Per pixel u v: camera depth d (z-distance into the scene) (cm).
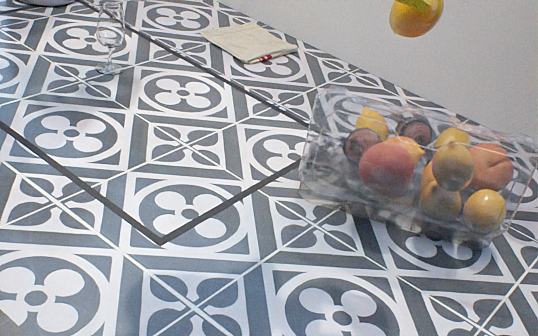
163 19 161.2
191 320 83.6
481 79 139.1
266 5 167.5
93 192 101.5
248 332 83.5
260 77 143.9
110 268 88.8
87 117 118.9
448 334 89.1
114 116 120.7
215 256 94.1
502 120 139.2
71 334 78.8
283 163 117.1
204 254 94.1
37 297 82.6
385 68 152.3
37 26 146.2
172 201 102.9
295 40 164.2
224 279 90.6
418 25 85.5
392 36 148.6
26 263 87.0
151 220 98.3
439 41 142.1
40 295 82.9
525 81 133.7
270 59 152.5
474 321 92.0
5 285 83.4
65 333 78.8
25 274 85.4
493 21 133.7
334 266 96.6
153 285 87.5
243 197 106.8
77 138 112.9
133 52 143.6
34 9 153.3
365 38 153.0
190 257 93.1
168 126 121.0
